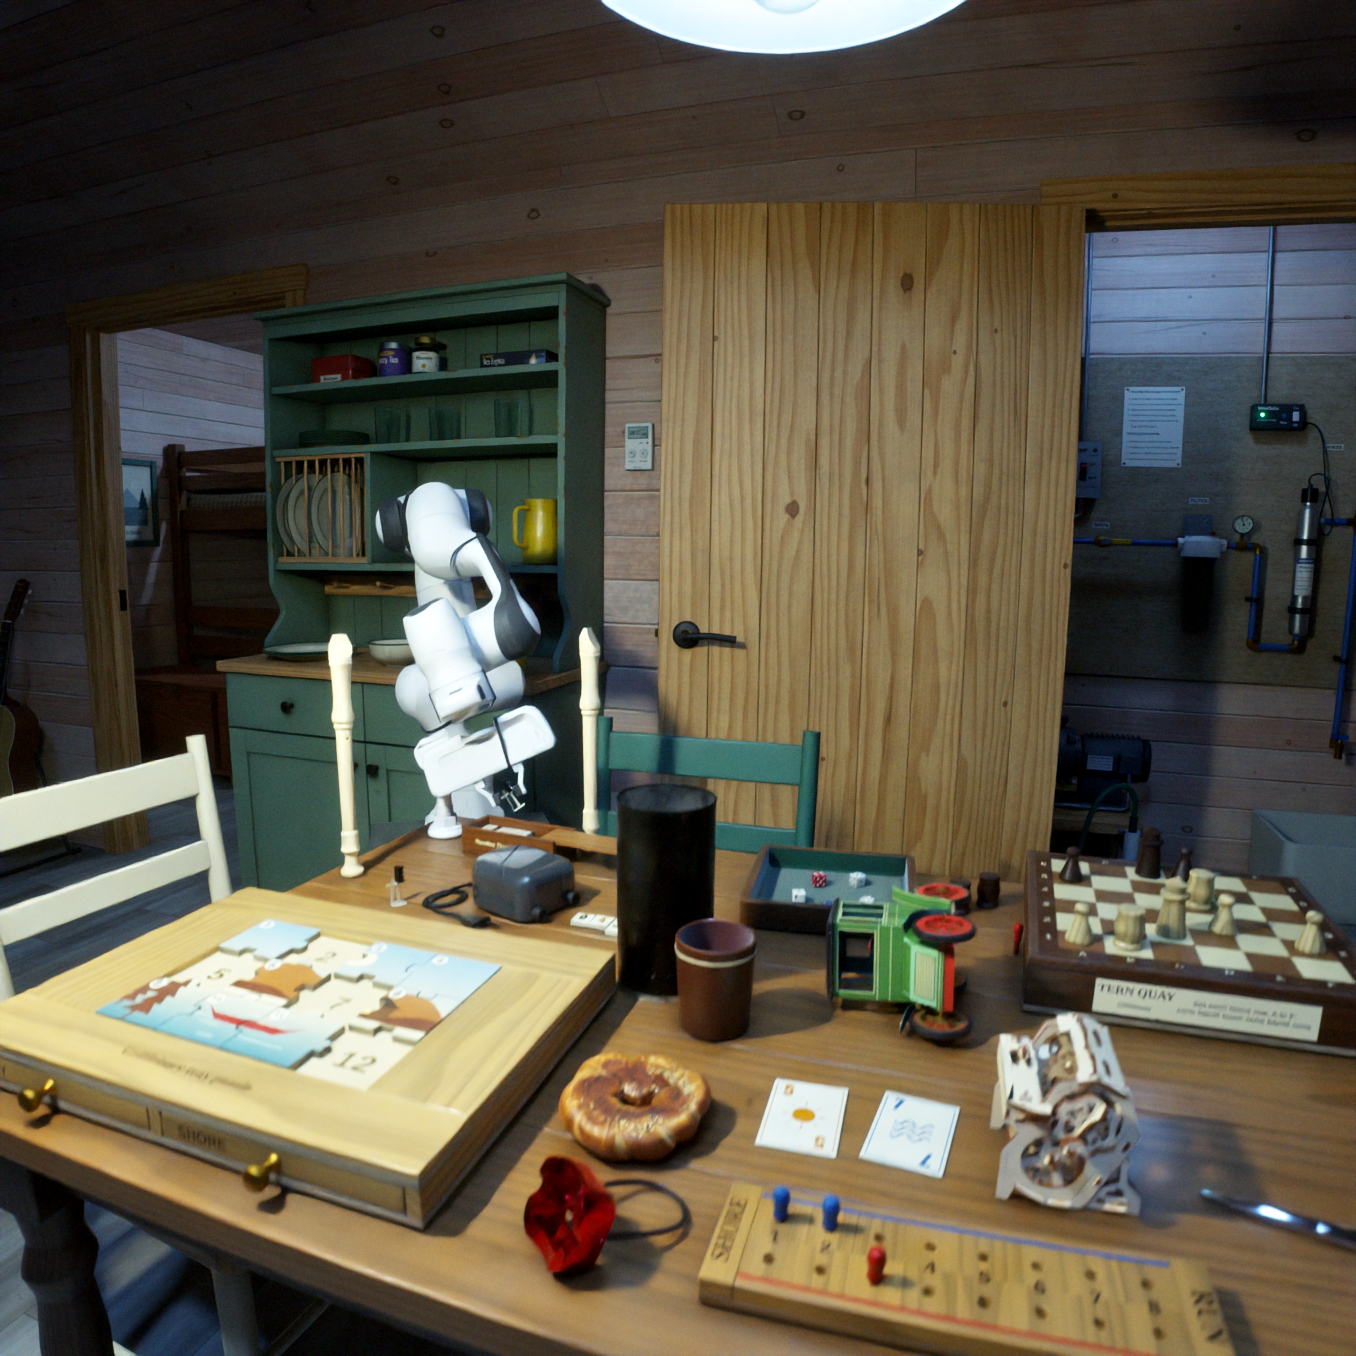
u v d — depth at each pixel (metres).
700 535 2.051
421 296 2.199
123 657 3.192
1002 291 1.908
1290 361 2.907
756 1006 0.860
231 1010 0.728
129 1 1.992
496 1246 0.540
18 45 2.140
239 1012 0.725
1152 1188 0.591
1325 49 1.664
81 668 3.167
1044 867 1.071
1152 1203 0.576
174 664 4.916
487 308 2.170
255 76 2.156
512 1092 0.666
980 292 1.913
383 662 2.272
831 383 1.973
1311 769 3.077
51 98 2.291
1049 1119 0.567
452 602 1.674
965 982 0.875
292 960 0.842
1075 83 1.847
